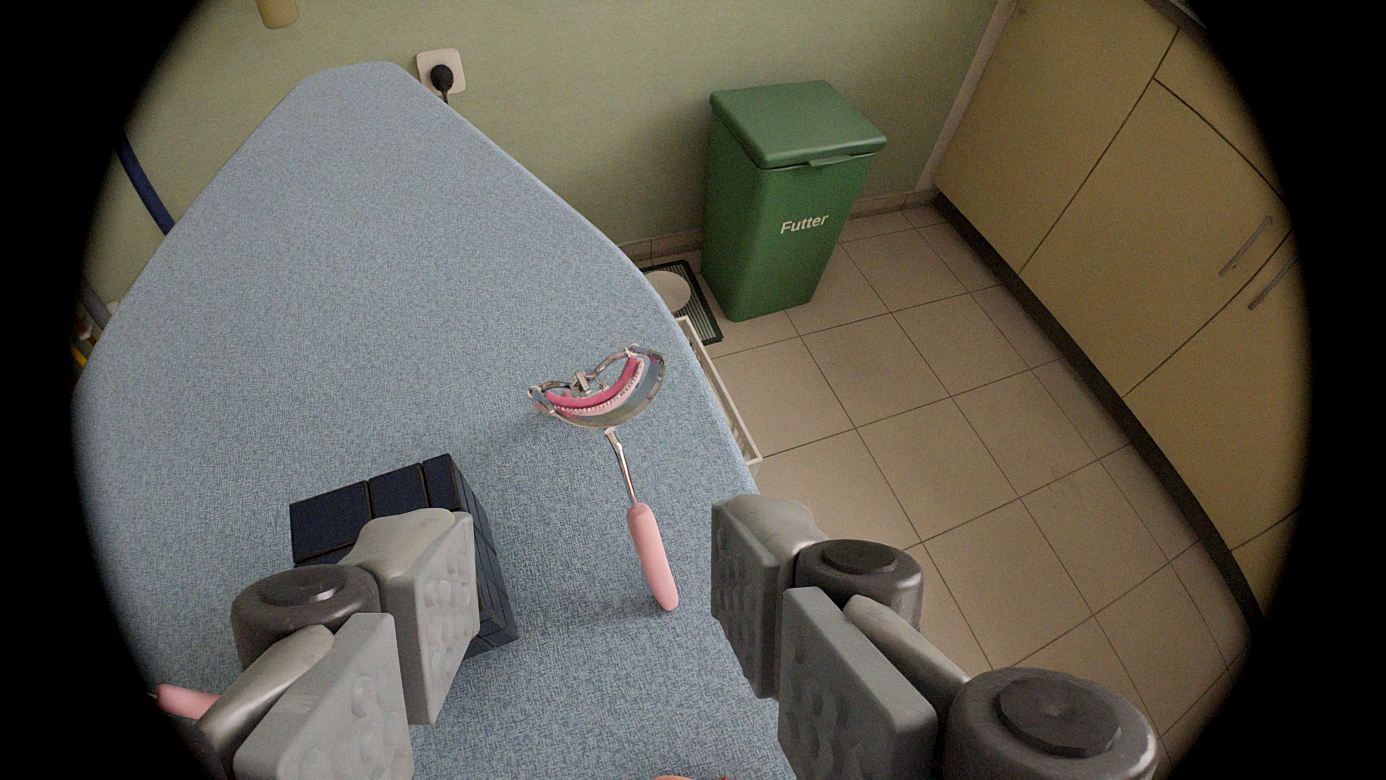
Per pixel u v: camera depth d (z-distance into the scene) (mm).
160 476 225
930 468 1270
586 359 285
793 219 1210
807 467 1245
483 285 308
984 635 1059
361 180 353
